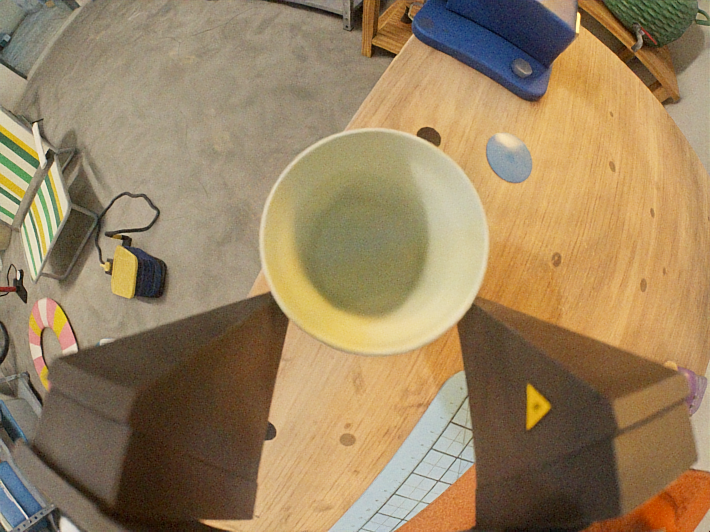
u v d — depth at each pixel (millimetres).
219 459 53
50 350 1030
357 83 1099
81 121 1107
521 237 197
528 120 203
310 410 191
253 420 77
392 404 191
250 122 1090
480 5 170
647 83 512
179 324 66
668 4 169
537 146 202
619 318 193
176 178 1078
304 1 1010
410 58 206
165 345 51
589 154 202
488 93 204
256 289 196
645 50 347
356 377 192
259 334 87
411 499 183
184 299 1050
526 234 197
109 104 1109
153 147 1088
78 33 1171
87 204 1076
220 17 1134
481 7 171
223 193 1073
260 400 84
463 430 186
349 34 1117
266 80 1102
